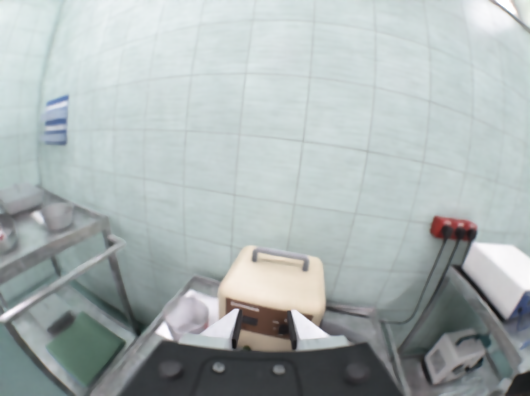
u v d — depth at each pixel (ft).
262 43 1.849
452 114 1.557
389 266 2.069
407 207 1.894
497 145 1.435
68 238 1.258
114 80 2.312
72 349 1.455
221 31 1.895
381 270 2.100
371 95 1.748
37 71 2.531
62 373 1.054
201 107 2.137
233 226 2.364
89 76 2.408
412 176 1.818
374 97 1.746
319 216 2.125
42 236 1.173
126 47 2.164
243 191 2.243
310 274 1.667
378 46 1.603
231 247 2.435
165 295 2.952
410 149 1.768
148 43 2.089
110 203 2.783
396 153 1.813
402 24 1.460
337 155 1.955
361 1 1.498
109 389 0.833
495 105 1.335
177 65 2.083
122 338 2.042
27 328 1.278
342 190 2.017
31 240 1.057
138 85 2.245
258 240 2.336
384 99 1.726
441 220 1.695
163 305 3.041
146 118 2.316
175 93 2.164
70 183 3.007
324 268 2.242
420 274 1.997
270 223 2.258
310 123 1.944
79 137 2.698
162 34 2.027
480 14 1.027
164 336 1.579
